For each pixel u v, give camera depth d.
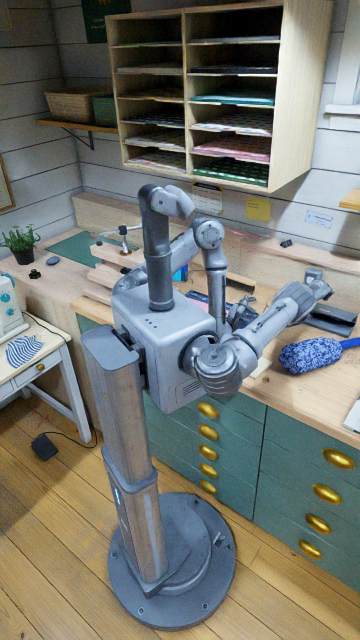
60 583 1.667
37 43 1.917
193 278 1.883
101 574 1.688
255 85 1.497
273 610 1.557
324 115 1.408
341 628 1.502
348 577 1.500
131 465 1.113
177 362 0.949
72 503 1.951
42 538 1.820
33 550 1.779
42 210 2.238
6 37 1.801
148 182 2.067
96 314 1.673
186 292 1.784
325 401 1.231
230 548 1.703
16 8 1.808
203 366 0.880
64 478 2.064
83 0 1.781
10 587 1.663
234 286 1.784
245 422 1.430
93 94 1.800
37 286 1.885
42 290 1.854
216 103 1.286
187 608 1.534
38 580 1.680
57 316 1.932
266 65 1.256
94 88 1.957
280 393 1.266
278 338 1.491
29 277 1.935
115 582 1.618
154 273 0.927
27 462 2.152
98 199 2.282
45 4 1.887
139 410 1.019
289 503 1.504
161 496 1.911
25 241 2.065
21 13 1.818
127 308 1.008
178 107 1.742
